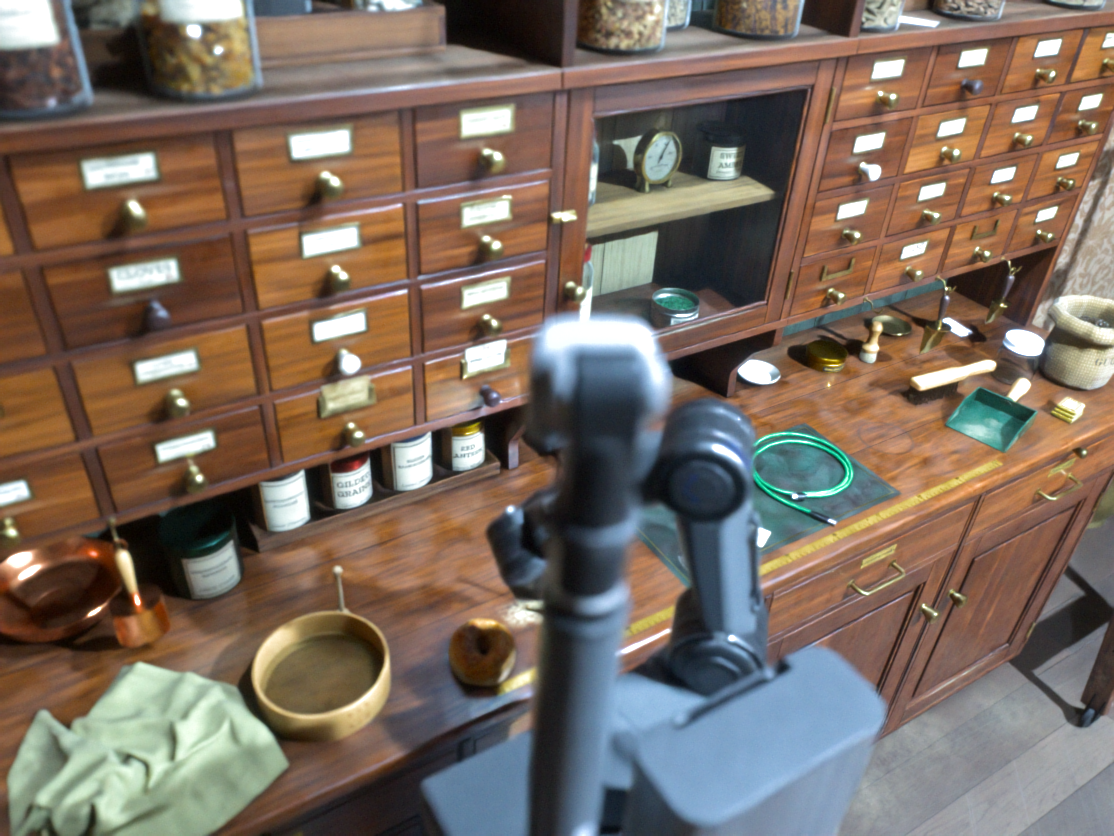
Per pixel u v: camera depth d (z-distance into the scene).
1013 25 1.422
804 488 1.498
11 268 0.855
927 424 1.672
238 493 1.393
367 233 1.033
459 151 1.040
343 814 1.094
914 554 1.598
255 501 1.289
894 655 1.823
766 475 1.522
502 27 1.132
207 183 0.910
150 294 0.938
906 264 1.638
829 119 1.335
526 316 1.225
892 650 1.815
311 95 0.908
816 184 1.396
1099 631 2.473
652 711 0.899
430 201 1.055
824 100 1.308
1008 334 1.784
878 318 1.991
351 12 0.997
